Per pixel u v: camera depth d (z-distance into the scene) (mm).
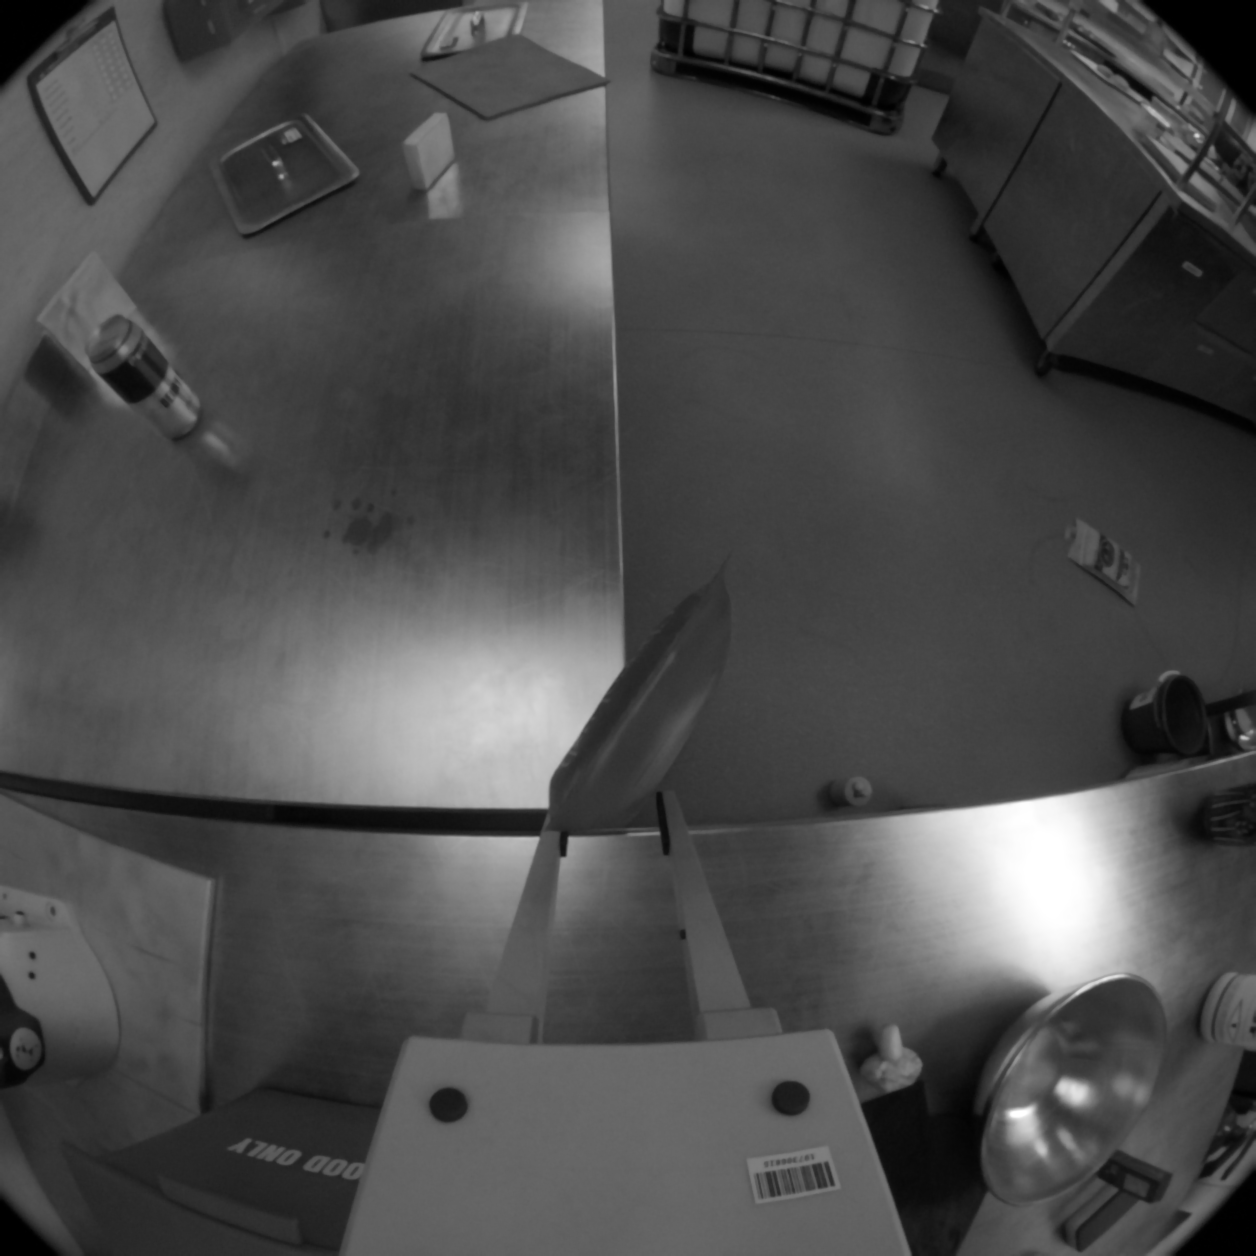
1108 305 1266
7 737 383
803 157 1929
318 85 701
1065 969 376
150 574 428
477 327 499
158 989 342
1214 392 1485
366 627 422
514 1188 64
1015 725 1344
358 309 505
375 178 604
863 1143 67
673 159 1877
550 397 479
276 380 481
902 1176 329
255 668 411
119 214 549
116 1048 320
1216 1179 241
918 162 1995
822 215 1817
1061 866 399
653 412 1539
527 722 408
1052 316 1462
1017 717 1350
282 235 575
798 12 1601
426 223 541
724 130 1961
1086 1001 347
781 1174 64
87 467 456
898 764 1313
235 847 387
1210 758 1006
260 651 415
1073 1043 352
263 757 394
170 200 614
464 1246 54
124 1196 145
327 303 508
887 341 1653
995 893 394
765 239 1757
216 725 399
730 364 1594
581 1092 81
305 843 391
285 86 710
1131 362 1474
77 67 275
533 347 493
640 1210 61
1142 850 402
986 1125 276
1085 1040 347
